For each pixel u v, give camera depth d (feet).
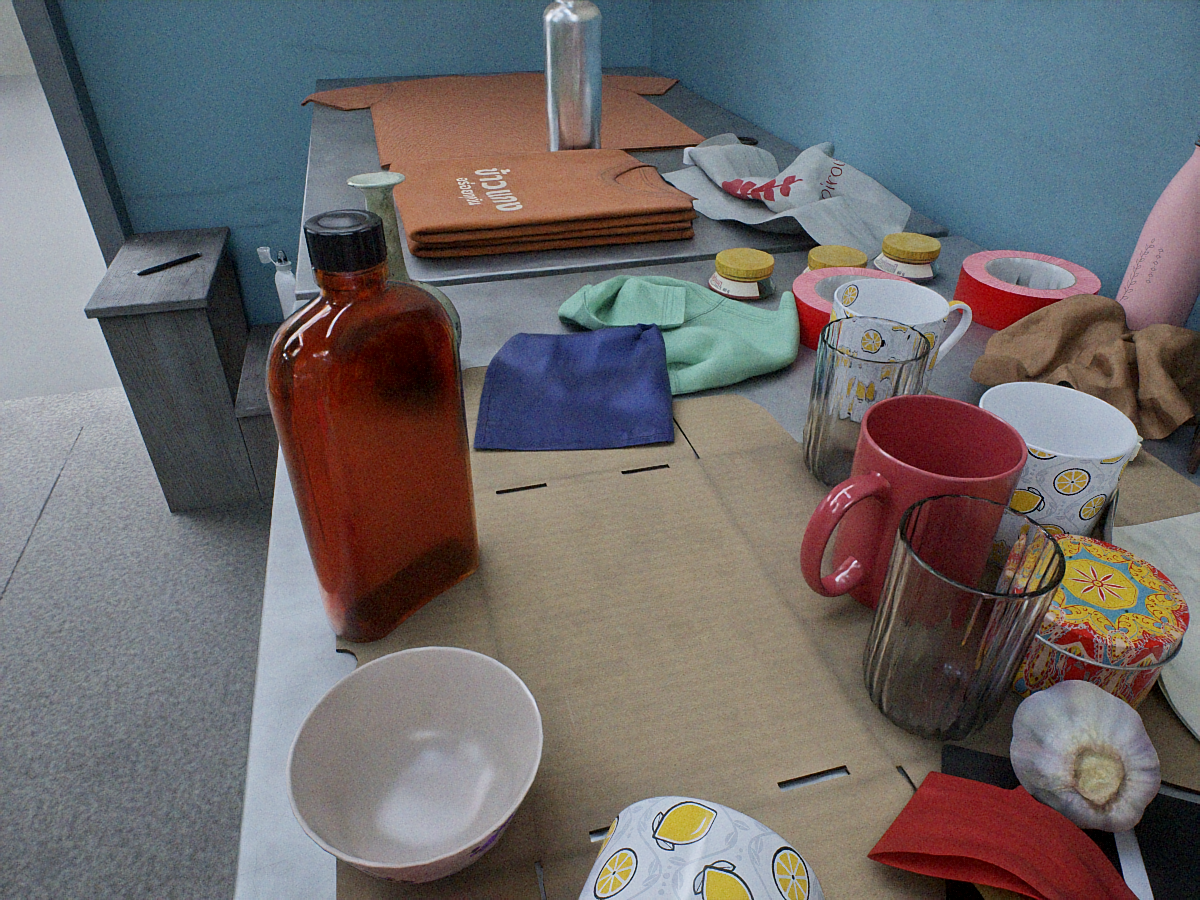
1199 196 2.010
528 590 1.488
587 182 3.256
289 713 1.272
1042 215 2.818
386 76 5.937
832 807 1.135
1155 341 1.932
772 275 2.781
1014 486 1.296
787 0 4.253
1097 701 1.070
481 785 1.126
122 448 6.502
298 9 5.566
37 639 4.823
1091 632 1.174
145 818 3.889
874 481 1.311
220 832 3.833
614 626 1.416
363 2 5.645
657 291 2.398
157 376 5.250
